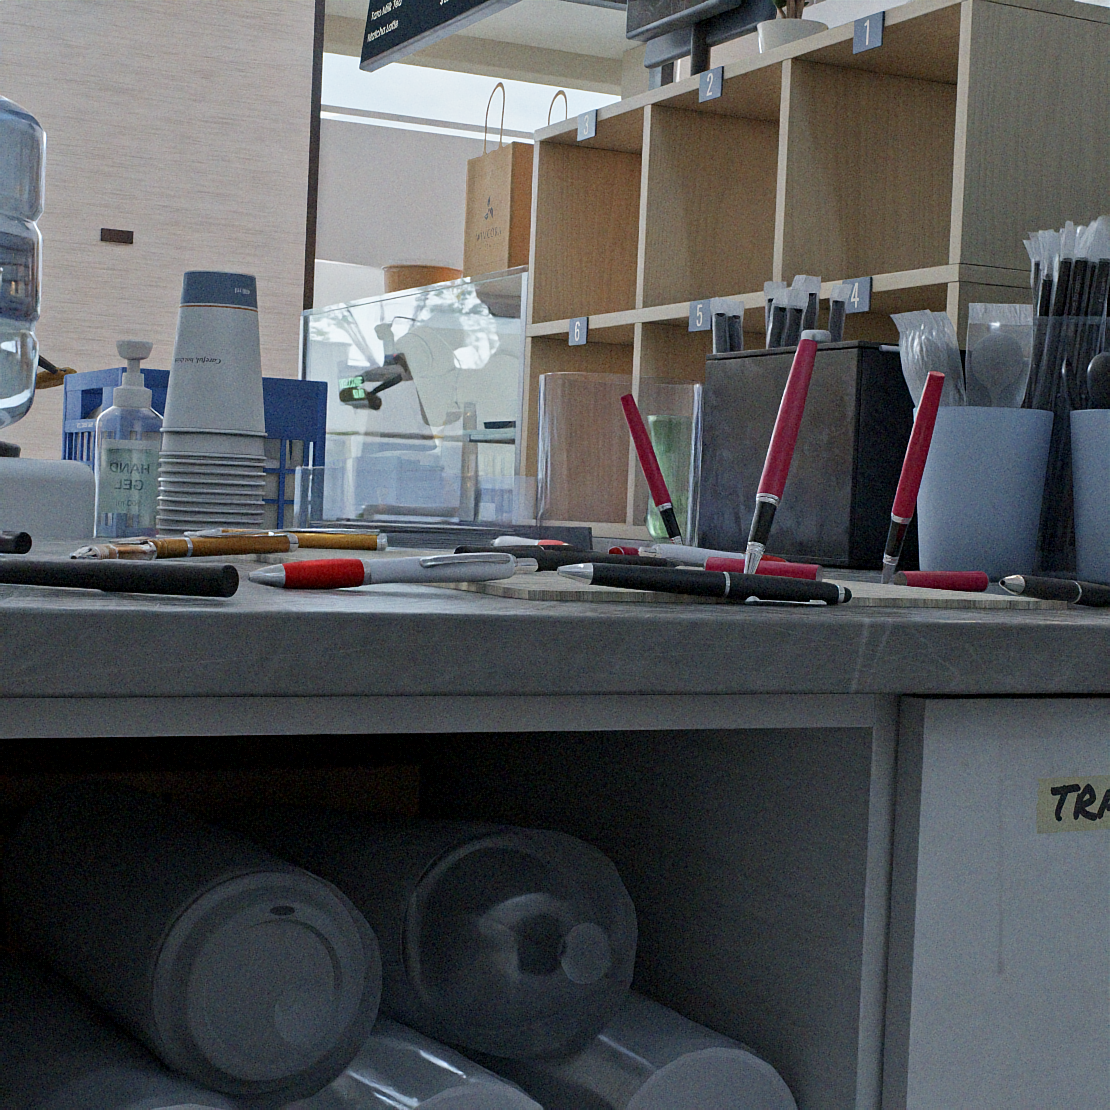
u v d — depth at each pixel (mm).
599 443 2930
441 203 6715
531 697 775
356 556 1206
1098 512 1356
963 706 844
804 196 2298
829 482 1578
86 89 6090
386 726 749
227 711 721
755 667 773
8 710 686
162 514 1673
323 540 1318
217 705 719
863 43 2148
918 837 837
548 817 1121
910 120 2360
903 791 846
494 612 731
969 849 848
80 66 6079
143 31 6161
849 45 2210
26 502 1599
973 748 847
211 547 1143
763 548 951
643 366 2585
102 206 6126
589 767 1078
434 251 6711
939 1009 844
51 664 652
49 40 6035
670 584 863
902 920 845
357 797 1191
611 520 2944
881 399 1560
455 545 1756
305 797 1176
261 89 6336
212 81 6264
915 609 905
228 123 6292
